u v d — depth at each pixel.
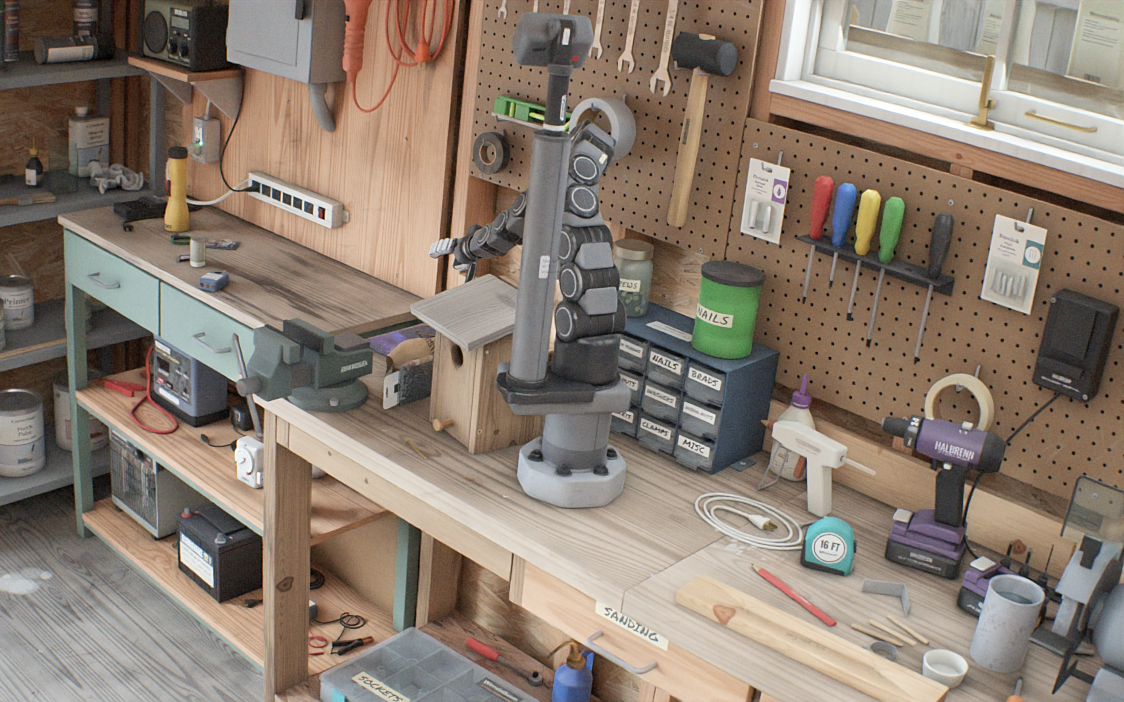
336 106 2.775
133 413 3.091
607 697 2.750
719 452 2.084
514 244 2.216
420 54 2.501
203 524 3.033
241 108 3.017
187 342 2.702
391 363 2.310
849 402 2.058
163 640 2.965
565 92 1.712
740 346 2.068
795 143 2.023
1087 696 1.583
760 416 2.150
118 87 3.461
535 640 2.868
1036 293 1.800
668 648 1.744
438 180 2.605
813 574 1.824
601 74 2.257
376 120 2.695
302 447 2.257
